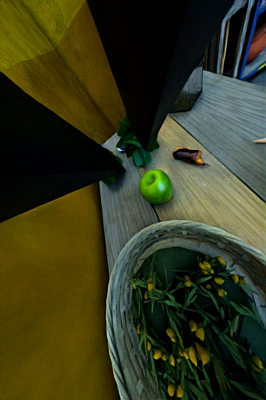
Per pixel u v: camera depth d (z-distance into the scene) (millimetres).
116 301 199
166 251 186
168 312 137
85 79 997
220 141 237
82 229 269
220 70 964
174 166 272
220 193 201
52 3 700
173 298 140
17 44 409
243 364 102
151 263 178
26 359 122
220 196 199
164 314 147
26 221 180
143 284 170
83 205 310
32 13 708
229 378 105
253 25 778
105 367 179
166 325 142
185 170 253
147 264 192
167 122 345
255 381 96
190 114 309
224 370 110
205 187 218
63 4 712
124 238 269
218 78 305
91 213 323
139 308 155
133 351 171
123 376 150
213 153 235
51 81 510
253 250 126
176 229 197
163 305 143
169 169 276
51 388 127
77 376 148
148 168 314
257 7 719
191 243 192
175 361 118
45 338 140
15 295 136
